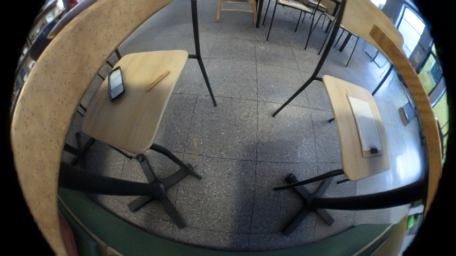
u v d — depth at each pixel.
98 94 0.356
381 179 0.599
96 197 0.526
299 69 1.083
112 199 0.549
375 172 0.248
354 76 1.157
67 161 0.583
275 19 1.632
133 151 0.275
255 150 0.748
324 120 0.851
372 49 2.010
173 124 0.805
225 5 1.867
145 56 0.440
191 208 0.593
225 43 1.210
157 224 0.529
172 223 0.543
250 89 0.943
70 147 0.515
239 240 0.518
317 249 0.339
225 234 0.534
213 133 0.788
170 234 0.511
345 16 0.213
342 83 0.411
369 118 0.337
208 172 0.686
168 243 0.404
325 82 0.402
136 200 0.553
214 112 0.851
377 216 0.442
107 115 0.317
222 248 0.493
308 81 0.461
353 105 0.358
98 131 0.291
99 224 0.273
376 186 0.581
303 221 0.553
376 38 0.087
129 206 0.529
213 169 0.694
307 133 0.802
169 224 0.539
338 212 0.549
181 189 0.636
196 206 0.600
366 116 0.341
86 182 0.173
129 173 0.645
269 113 0.859
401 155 0.669
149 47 1.213
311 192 0.631
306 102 0.915
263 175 0.685
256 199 0.625
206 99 0.894
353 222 0.487
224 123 0.818
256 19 1.404
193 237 0.516
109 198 0.548
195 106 0.867
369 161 0.268
